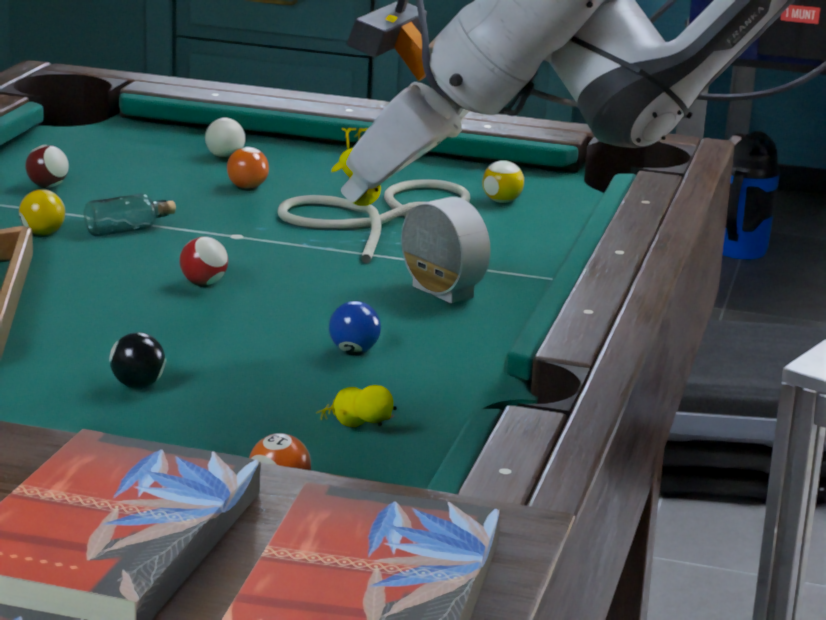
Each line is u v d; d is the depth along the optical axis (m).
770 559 2.035
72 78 2.607
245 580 1.253
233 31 4.827
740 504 3.285
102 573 1.196
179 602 1.223
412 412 1.690
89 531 1.248
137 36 4.901
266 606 1.170
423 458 1.602
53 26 4.954
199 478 1.328
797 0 3.593
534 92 1.713
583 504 1.453
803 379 1.953
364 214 2.212
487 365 1.801
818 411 1.955
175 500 1.295
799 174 5.019
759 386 3.260
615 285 1.908
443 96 1.704
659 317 1.834
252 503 1.357
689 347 2.188
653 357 1.804
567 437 1.560
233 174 2.259
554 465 1.509
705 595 2.979
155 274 1.991
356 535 1.263
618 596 2.550
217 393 1.709
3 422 1.466
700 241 2.138
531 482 1.480
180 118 2.498
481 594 1.250
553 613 1.359
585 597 1.534
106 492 1.302
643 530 2.508
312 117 2.461
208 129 2.380
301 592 1.188
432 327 1.886
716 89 5.013
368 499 1.313
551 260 2.091
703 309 2.311
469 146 2.406
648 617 2.907
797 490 1.993
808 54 3.621
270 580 1.201
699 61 1.664
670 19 4.982
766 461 3.254
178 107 2.494
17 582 1.188
